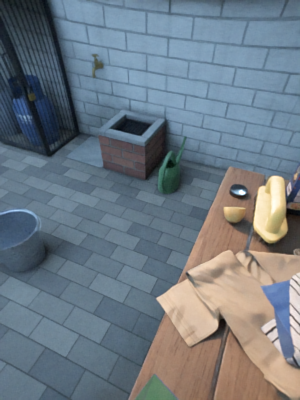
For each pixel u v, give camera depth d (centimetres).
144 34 170.6
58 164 214.5
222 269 46.8
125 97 205.8
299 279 46.2
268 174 198.5
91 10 175.3
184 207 181.3
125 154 192.2
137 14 165.0
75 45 194.6
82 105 227.7
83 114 233.8
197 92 179.7
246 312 41.6
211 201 185.8
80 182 199.0
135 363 114.1
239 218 54.4
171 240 160.8
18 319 127.0
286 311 42.3
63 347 118.4
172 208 180.5
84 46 192.2
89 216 174.3
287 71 152.5
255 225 51.9
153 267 147.2
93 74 191.0
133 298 134.4
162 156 221.1
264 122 174.9
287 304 43.0
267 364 37.7
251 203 61.2
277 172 194.5
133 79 192.6
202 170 211.3
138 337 121.4
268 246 52.5
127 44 178.5
